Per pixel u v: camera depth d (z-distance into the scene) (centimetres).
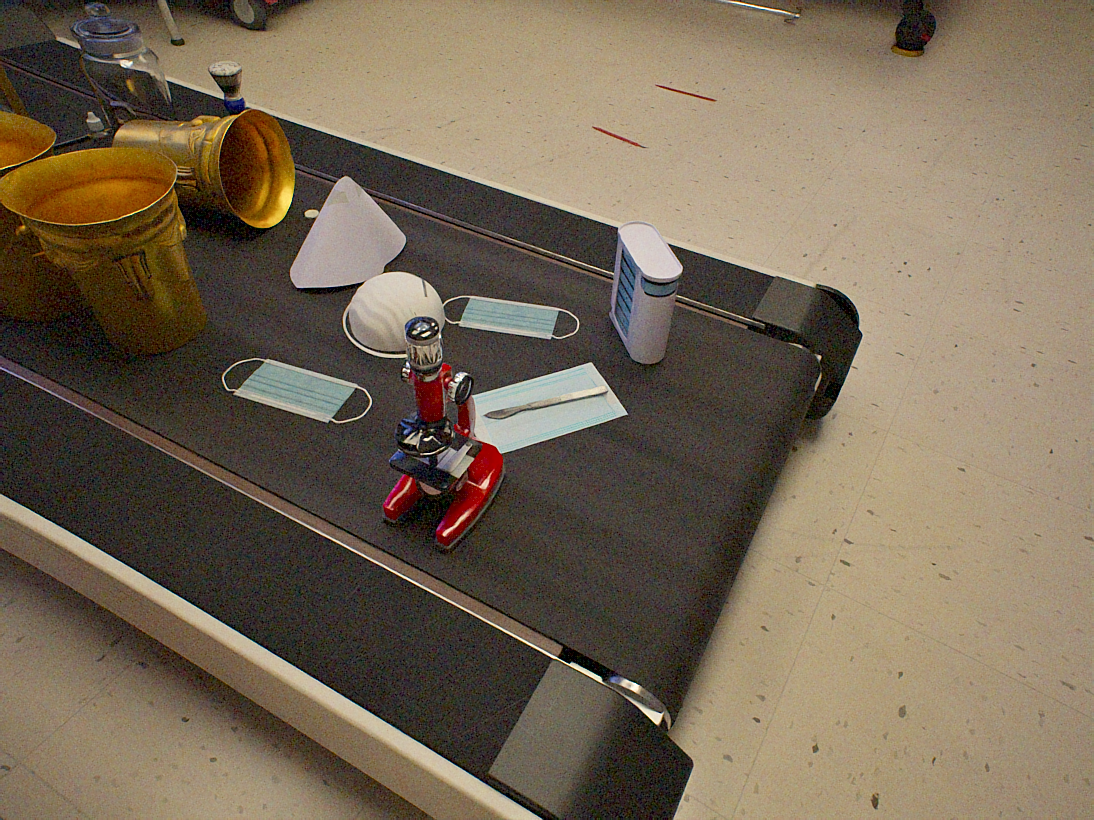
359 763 68.0
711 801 73.8
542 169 161.7
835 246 144.5
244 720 77.6
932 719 80.4
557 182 158.1
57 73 142.2
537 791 56.9
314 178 122.1
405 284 92.8
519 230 112.4
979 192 161.1
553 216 115.5
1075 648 87.2
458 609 67.8
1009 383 118.5
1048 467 106.4
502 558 72.2
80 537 72.2
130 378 87.7
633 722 61.7
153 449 79.7
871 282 136.5
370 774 68.6
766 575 92.0
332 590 68.7
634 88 193.1
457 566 71.4
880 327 127.3
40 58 145.8
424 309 92.2
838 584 91.6
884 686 82.7
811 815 73.3
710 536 75.1
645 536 74.6
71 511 73.8
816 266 139.5
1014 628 88.5
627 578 71.2
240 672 68.5
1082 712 82.1
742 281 105.2
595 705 61.7
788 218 151.1
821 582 91.7
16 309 92.4
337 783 73.7
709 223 148.8
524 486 78.5
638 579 71.2
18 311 92.6
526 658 64.7
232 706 78.6
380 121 174.5
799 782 75.4
